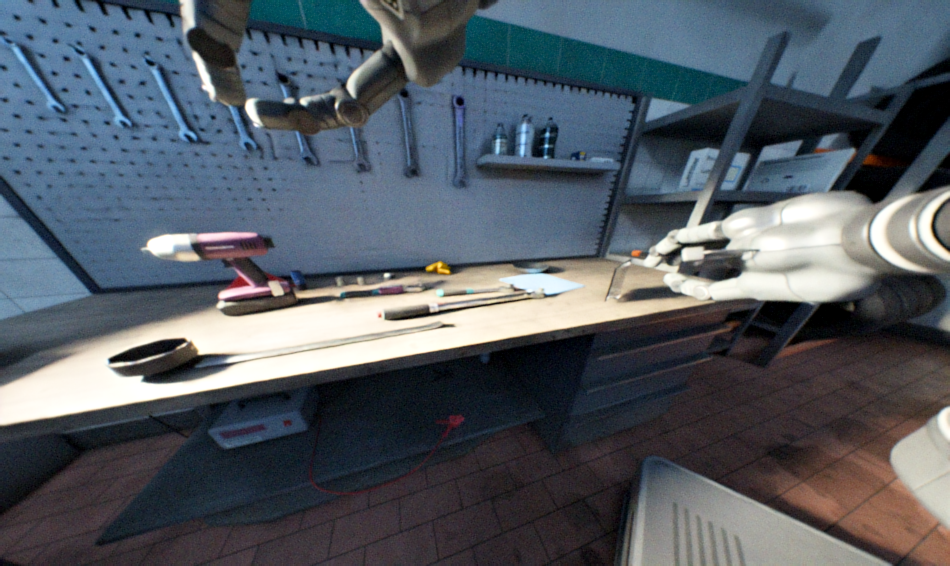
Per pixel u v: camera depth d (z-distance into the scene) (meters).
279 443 0.835
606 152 1.053
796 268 0.233
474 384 1.118
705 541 0.531
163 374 0.360
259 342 0.449
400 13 0.195
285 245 0.832
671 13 0.881
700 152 0.919
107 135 0.603
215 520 0.693
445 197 0.916
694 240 0.343
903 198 0.184
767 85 0.704
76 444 0.957
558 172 1.030
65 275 0.716
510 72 0.788
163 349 0.391
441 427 0.894
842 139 1.484
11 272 0.680
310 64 0.650
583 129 0.953
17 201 0.605
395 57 0.234
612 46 0.874
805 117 0.956
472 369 1.226
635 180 1.167
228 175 0.704
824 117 0.957
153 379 0.349
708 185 0.848
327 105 0.254
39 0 0.494
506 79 0.818
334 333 0.481
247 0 0.156
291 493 0.759
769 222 0.254
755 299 0.700
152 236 0.717
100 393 0.323
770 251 0.235
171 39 0.565
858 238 0.190
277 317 0.559
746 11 0.958
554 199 1.059
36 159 0.587
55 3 0.513
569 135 0.948
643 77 0.950
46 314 0.585
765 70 0.685
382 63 0.236
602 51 0.865
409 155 0.804
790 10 1.010
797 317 1.302
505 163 0.838
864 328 1.392
